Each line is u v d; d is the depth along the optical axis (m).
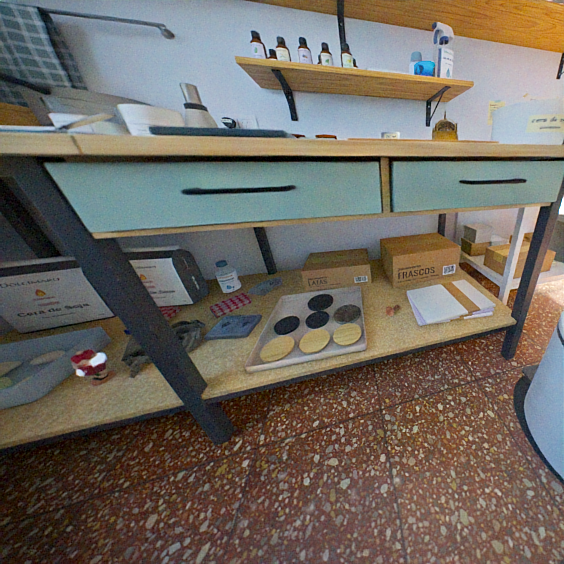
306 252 0.984
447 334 0.581
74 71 0.574
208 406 0.446
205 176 0.277
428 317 0.610
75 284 0.596
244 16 0.639
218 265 0.744
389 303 0.717
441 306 0.657
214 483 0.432
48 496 0.417
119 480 0.438
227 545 0.361
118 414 0.399
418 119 0.887
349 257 0.875
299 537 0.368
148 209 0.275
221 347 0.547
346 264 0.813
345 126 0.825
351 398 0.589
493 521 0.382
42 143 0.214
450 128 0.688
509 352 0.680
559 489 0.419
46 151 0.217
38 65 0.538
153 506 0.404
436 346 0.572
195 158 0.322
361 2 0.637
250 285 0.838
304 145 0.276
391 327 0.609
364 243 1.046
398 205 0.367
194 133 0.259
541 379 0.472
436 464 0.456
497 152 0.355
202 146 0.248
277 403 0.579
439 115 0.903
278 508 0.399
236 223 0.321
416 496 0.412
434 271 0.846
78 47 0.578
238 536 0.369
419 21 0.723
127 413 0.401
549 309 0.945
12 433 0.372
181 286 0.683
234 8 0.627
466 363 0.690
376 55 0.763
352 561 0.345
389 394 0.598
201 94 0.680
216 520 0.387
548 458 0.449
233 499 0.411
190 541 0.365
